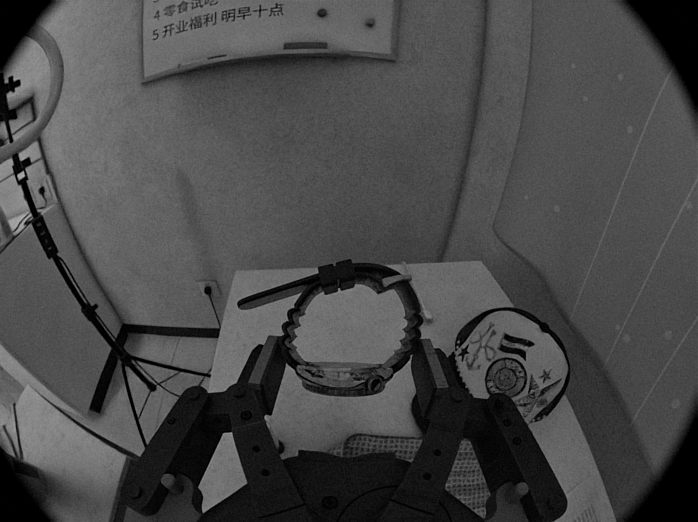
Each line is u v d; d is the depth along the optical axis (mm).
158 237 841
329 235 932
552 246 418
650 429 125
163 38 427
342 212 881
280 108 648
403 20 503
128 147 615
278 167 759
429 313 421
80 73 393
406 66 597
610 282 259
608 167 246
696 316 97
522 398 216
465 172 822
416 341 127
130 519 290
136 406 836
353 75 609
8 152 189
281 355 127
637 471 130
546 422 251
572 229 358
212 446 80
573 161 328
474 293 476
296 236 919
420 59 582
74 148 544
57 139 494
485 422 78
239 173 752
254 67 560
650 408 139
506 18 399
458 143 757
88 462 215
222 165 726
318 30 506
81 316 770
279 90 614
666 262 154
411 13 487
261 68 565
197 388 87
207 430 84
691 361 92
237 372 332
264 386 97
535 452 54
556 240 406
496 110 590
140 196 729
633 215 205
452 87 637
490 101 605
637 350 194
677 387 104
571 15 184
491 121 626
